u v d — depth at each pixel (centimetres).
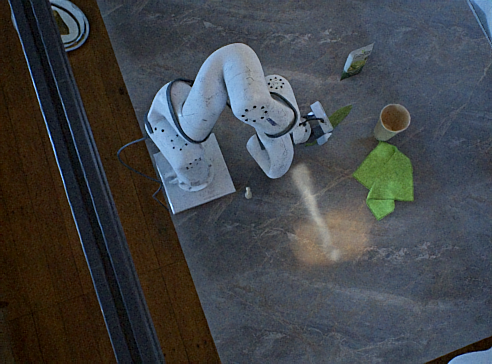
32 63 57.0
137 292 52.2
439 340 138.9
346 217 146.9
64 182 53.8
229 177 148.6
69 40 249.7
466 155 151.1
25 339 217.1
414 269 143.4
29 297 221.2
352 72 151.6
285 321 140.3
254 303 141.4
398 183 148.5
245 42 160.1
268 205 147.9
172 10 162.8
